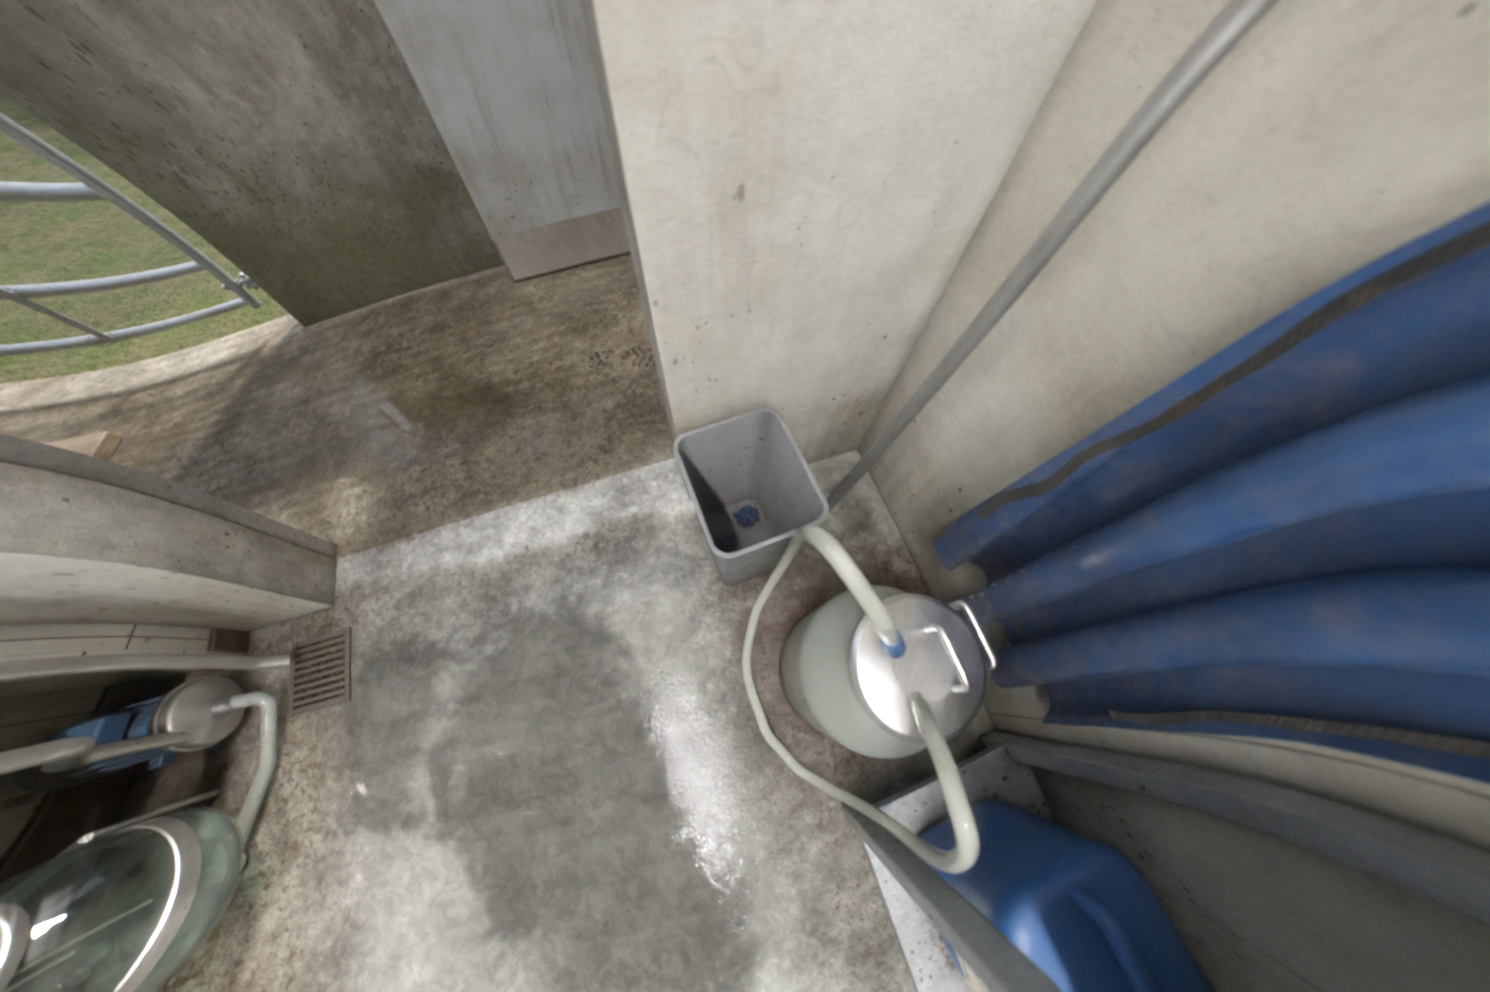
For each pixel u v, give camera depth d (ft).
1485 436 0.652
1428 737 0.853
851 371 2.773
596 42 0.976
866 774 2.857
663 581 3.483
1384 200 0.797
